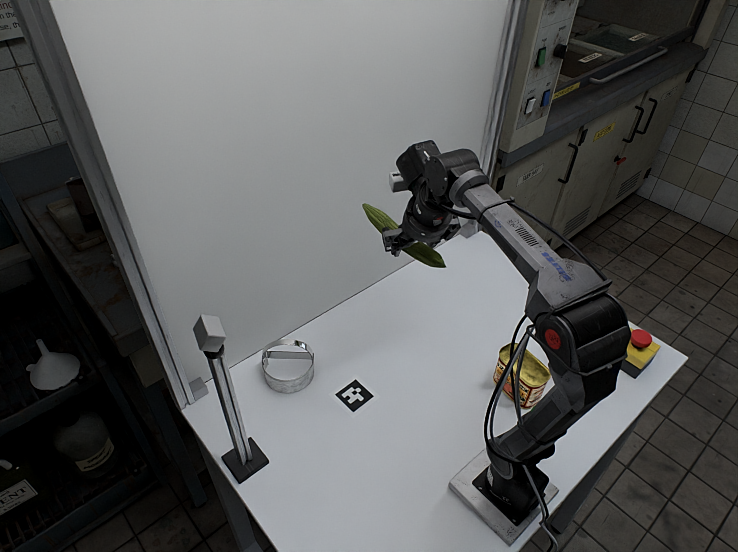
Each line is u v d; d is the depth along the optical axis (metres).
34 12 0.523
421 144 0.765
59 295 1.368
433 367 1.070
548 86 1.653
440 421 0.977
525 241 0.619
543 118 1.742
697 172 2.866
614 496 1.787
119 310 1.150
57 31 0.538
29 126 1.396
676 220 2.996
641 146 2.669
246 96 0.757
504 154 1.717
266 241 0.938
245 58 0.725
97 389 1.884
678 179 2.959
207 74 0.701
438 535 0.825
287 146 0.856
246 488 0.874
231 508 1.259
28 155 1.400
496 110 1.168
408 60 0.936
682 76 2.540
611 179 2.652
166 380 0.940
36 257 1.275
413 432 0.959
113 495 1.636
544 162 1.982
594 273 0.597
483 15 1.006
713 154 2.767
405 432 0.958
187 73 0.682
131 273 0.750
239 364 1.064
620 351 0.579
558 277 0.585
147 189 0.731
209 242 0.853
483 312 1.189
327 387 1.027
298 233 0.983
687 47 2.448
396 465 0.910
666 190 3.037
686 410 2.050
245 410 0.985
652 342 1.062
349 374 1.052
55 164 1.457
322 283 1.114
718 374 2.185
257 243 0.926
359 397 1.012
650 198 3.130
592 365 0.564
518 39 1.073
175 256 0.823
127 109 0.655
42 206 1.430
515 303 1.212
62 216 1.389
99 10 0.579
